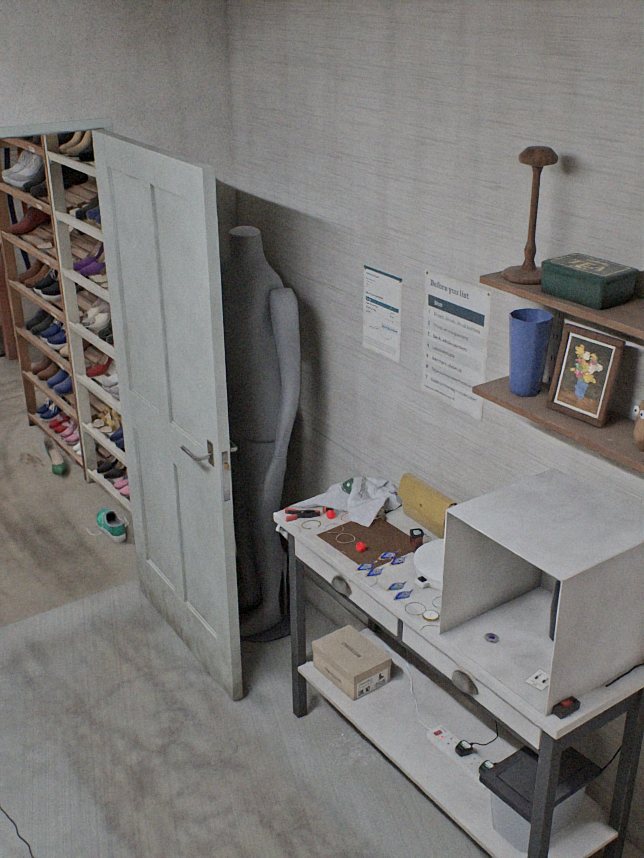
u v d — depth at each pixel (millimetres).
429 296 3113
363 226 3304
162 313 3390
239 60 3671
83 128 3492
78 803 3274
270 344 3526
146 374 3683
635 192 2376
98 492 5197
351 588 3067
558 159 2545
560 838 2842
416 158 2997
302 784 3348
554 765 2490
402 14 2885
